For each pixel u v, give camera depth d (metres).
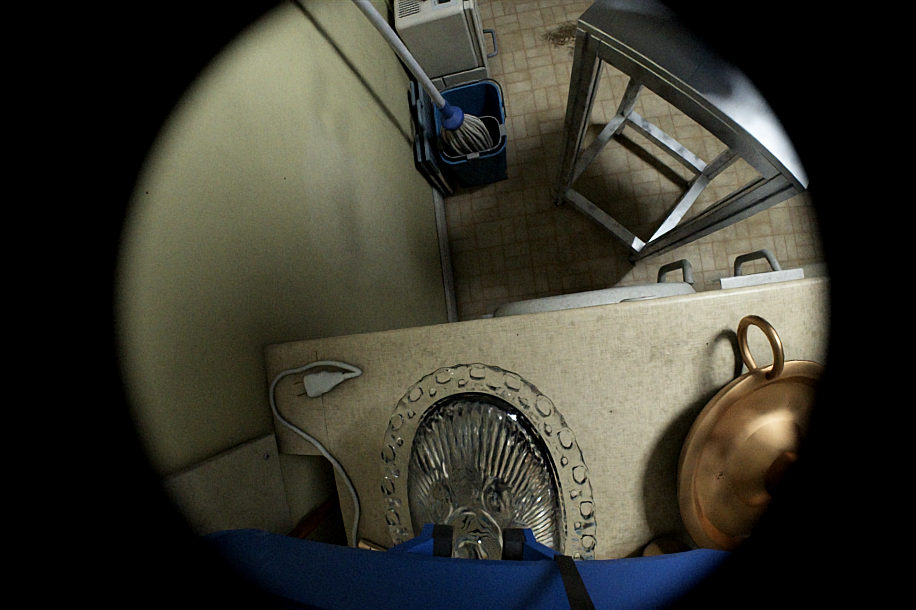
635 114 0.983
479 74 1.020
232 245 0.319
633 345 0.268
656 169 1.098
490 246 1.220
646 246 0.958
